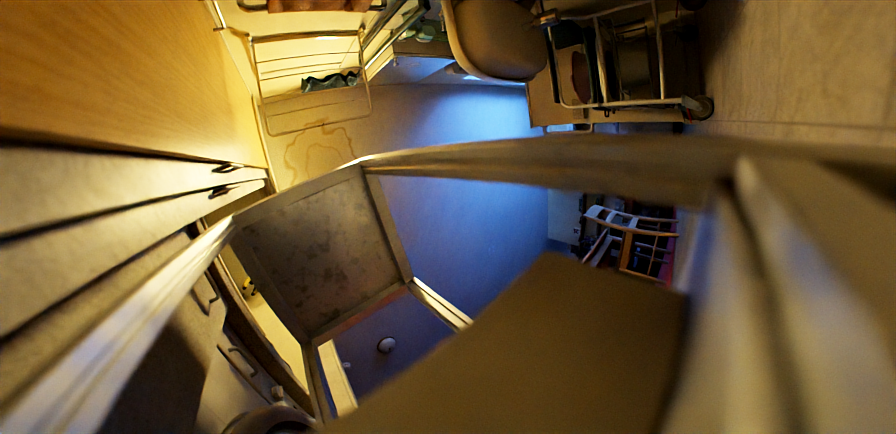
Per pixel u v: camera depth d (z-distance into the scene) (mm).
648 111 1001
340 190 581
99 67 76
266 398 441
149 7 131
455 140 2697
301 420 407
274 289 488
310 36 786
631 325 81
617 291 101
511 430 61
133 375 121
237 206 1476
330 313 616
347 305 647
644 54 671
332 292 612
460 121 2688
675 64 768
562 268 133
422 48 1111
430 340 3083
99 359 50
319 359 510
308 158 1779
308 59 1026
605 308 95
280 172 1655
